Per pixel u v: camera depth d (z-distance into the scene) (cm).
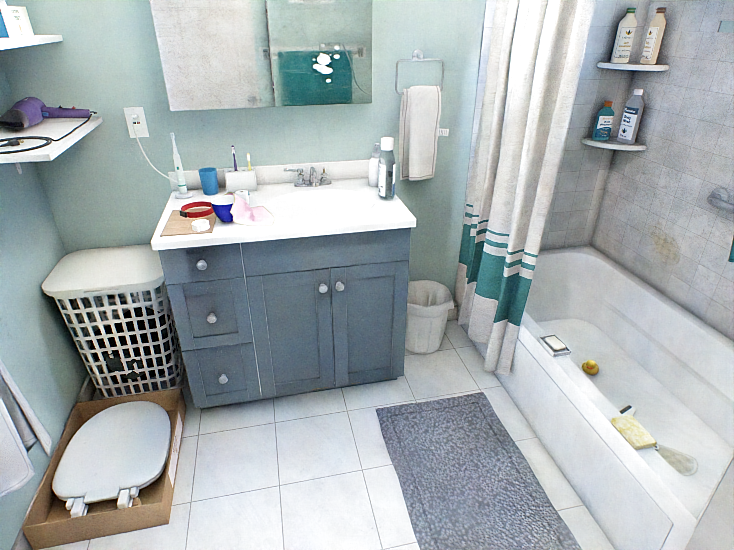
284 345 189.0
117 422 185.2
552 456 182.5
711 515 112.5
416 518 160.0
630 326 227.1
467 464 179.2
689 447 180.5
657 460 136.3
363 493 169.7
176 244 156.2
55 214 194.9
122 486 160.9
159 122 187.2
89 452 172.5
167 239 155.9
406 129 203.2
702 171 190.7
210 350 181.7
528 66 165.2
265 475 176.3
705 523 114.4
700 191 192.5
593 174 241.4
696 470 171.1
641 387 209.3
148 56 176.0
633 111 213.3
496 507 163.5
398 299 189.6
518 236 180.7
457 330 256.9
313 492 170.0
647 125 215.3
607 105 218.9
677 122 199.7
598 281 247.3
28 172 178.3
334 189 200.0
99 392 202.9
